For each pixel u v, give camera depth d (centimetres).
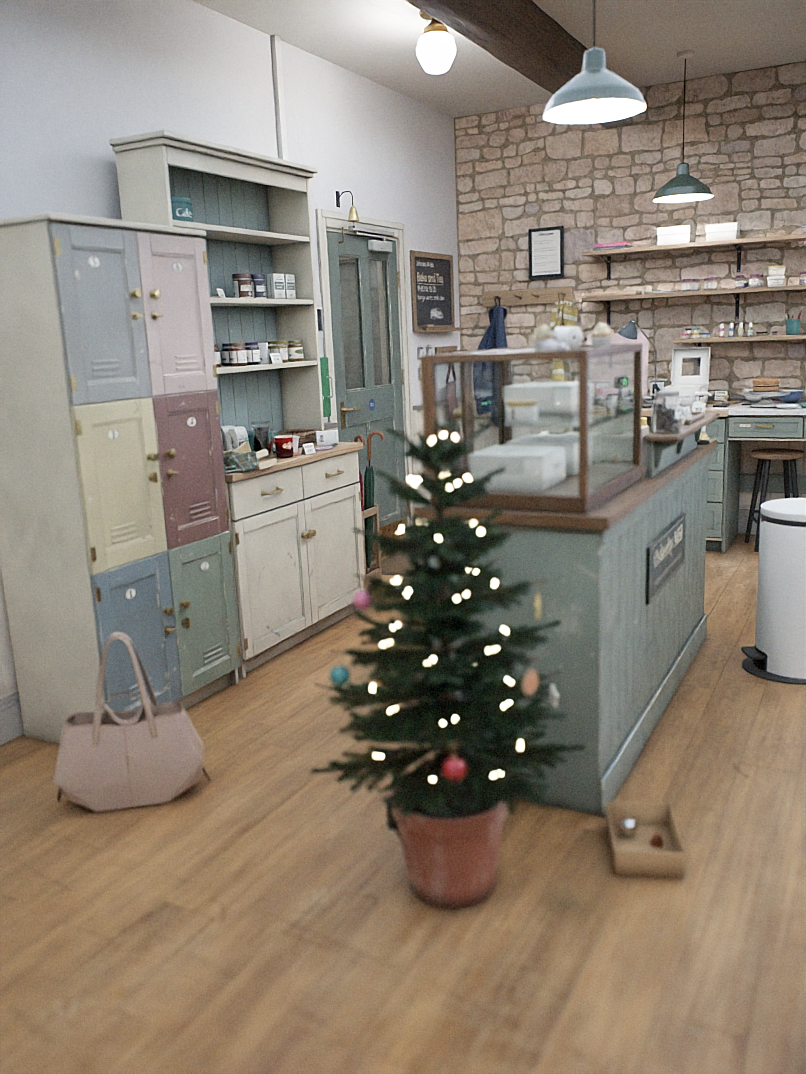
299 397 475.8
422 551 209.0
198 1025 197.0
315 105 507.4
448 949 217.7
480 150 660.8
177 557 349.6
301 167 436.0
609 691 274.7
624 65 550.1
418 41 444.0
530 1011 196.8
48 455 310.4
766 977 203.8
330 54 503.4
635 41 504.2
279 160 420.3
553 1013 195.9
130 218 373.5
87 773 285.1
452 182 668.4
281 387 479.7
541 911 230.3
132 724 287.0
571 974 207.4
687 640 386.5
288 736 338.1
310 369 469.2
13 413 314.0
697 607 404.5
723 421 555.6
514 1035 190.3
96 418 309.4
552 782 278.6
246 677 399.1
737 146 582.7
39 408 307.7
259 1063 185.9
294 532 422.9
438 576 215.1
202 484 361.1
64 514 312.8
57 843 271.9
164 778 290.1
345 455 457.3
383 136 575.7
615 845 244.7
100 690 284.4
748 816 270.0
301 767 313.2
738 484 611.1
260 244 455.6
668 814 265.1
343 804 287.2
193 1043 192.0
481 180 664.2
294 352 458.8
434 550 210.6
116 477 320.2
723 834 261.1
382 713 225.0
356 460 467.2
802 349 589.9
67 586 319.7
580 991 202.0
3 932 231.4
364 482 525.6
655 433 313.6
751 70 571.1
